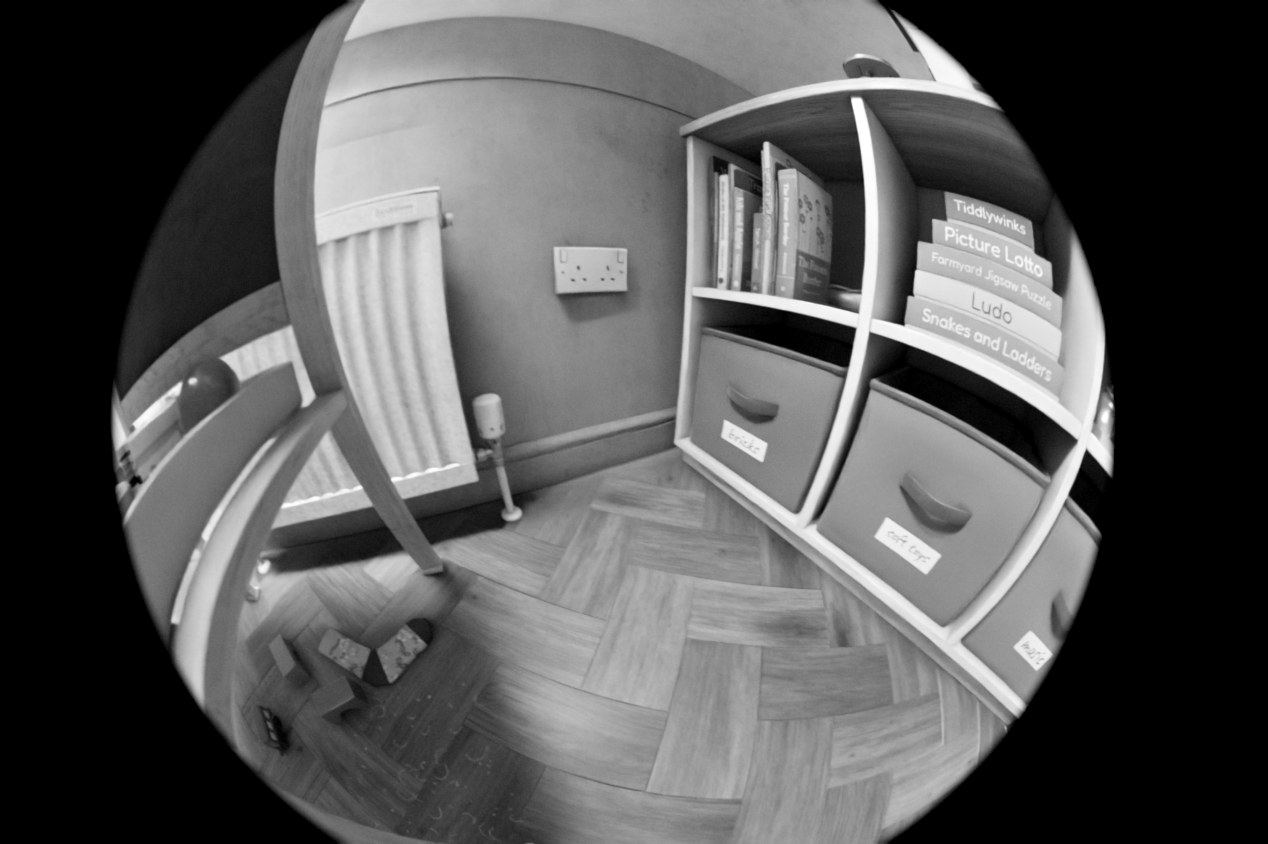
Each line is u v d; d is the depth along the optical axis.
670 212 0.552
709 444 0.650
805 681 0.259
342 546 0.443
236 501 0.071
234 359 0.193
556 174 0.423
